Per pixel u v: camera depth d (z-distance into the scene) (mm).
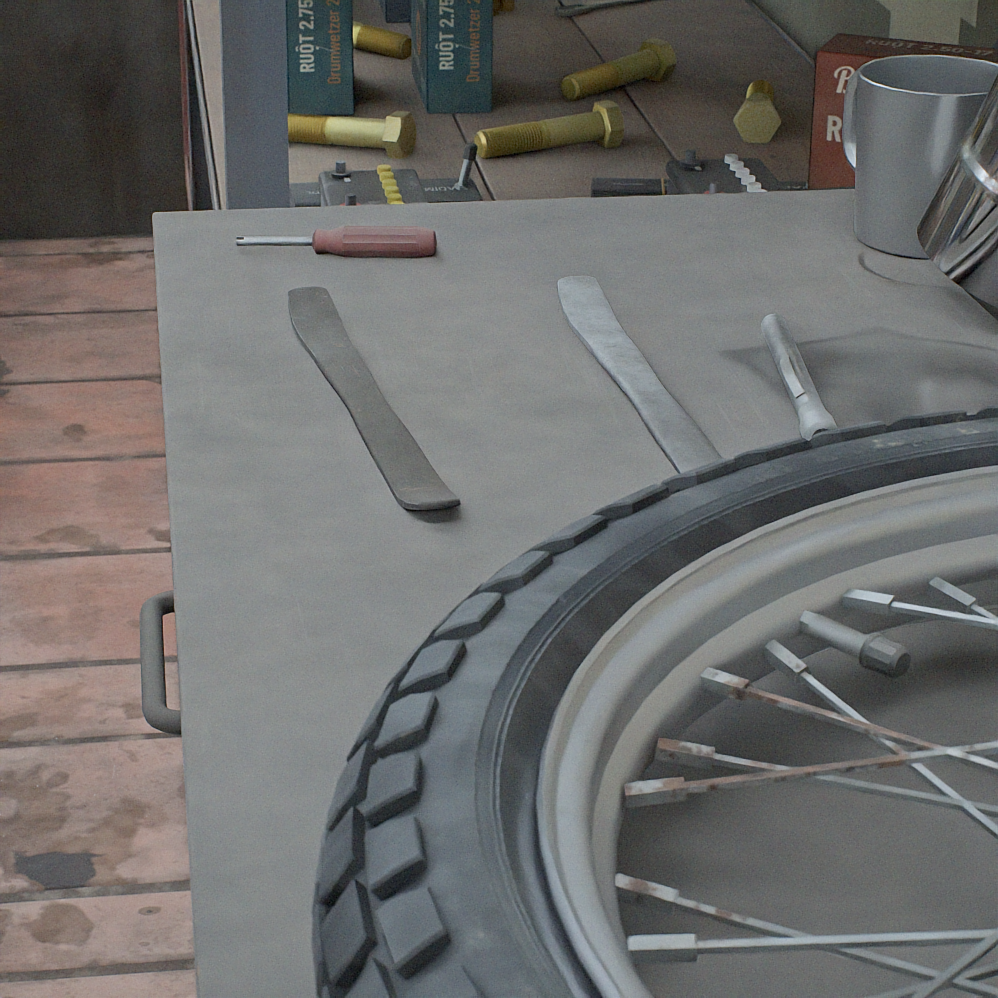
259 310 1164
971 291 1132
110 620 2724
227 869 727
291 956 687
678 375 1093
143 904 2217
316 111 2290
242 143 1601
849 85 1297
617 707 679
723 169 1842
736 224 1291
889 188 1233
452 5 2263
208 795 764
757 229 1283
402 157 2168
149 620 1066
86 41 3809
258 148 1604
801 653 779
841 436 819
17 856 2287
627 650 704
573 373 1094
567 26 2625
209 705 816
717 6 2715
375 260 1232
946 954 691
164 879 2256
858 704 821
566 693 667
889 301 1184
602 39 2573
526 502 967
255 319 1153
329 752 789
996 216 1113
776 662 748
